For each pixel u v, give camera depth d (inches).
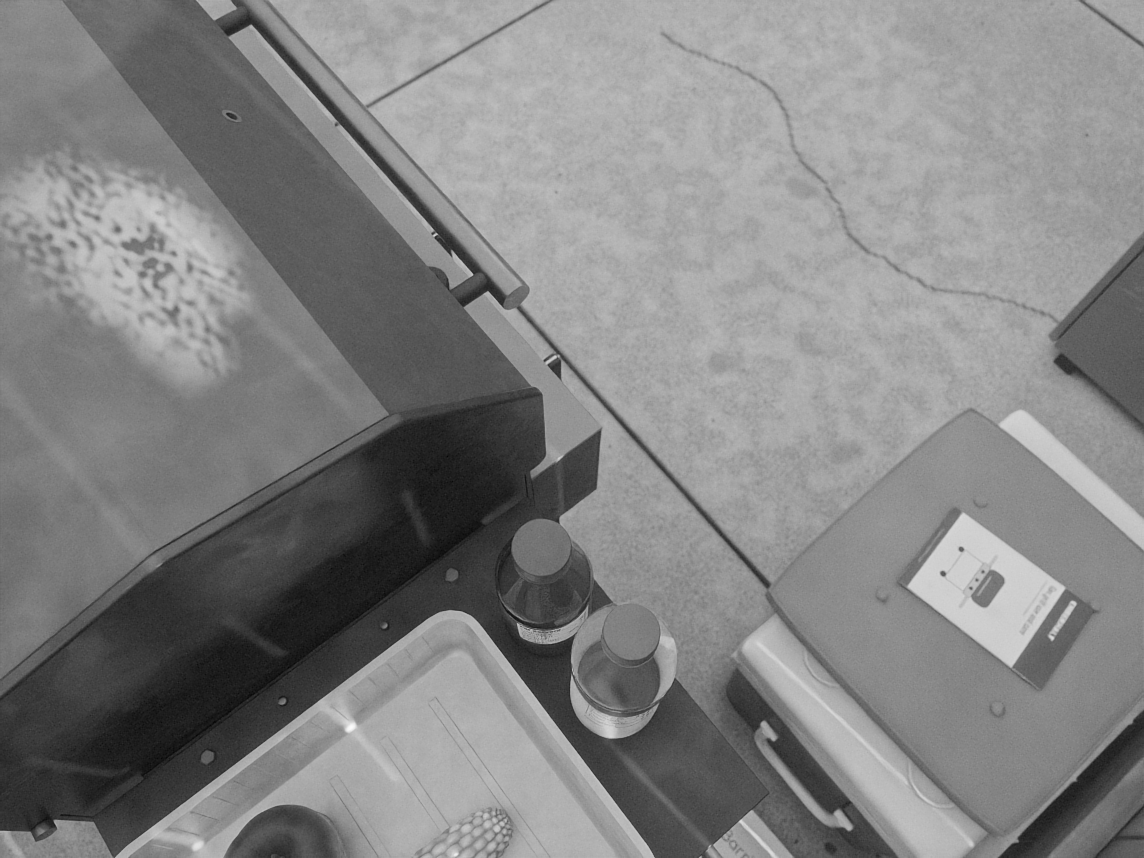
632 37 87.14
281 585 25.29
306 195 28.20
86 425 21.83
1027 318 75.09
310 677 31.14
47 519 21.27
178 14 32.09
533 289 76.21
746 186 80.31
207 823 28.68
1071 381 72.84
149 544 20.66
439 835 28.03
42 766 24.04
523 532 24.70
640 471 69.87
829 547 51.26
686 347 74.06
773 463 70.12
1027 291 76.10
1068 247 77.80
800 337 74.41
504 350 35.27
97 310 23.38
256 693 31.06
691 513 68.55
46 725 22.48
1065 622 49.15
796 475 69.74
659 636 21.74
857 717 49.06
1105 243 77.96
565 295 75.98
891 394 72.40
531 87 84.73
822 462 70.15
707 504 68.83
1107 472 69.81
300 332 23.82
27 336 22.78
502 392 26.13
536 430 29.06
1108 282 64.21
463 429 25.40
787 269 76.96
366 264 27.28
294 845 25.87
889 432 71.12
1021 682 48.10
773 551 67.40
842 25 87.72
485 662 30.68
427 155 81.67
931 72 85.41
